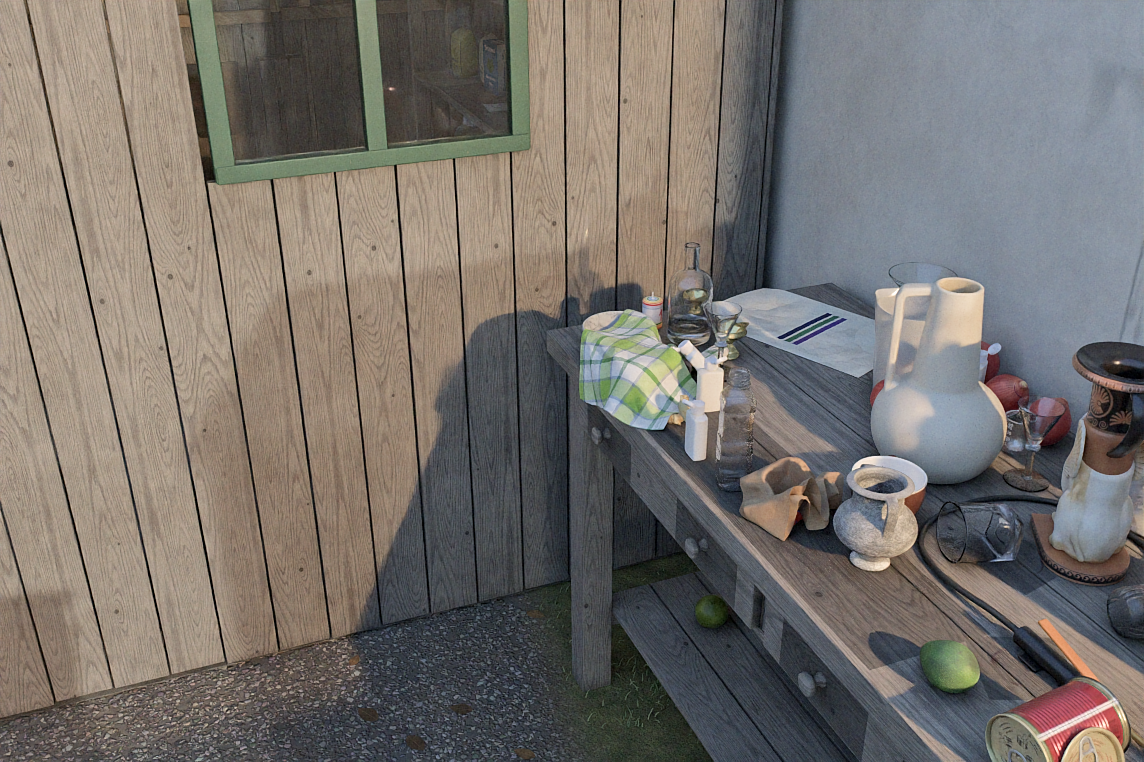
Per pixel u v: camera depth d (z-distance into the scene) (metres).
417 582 2.738
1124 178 1.727
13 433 2.222
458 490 2.665
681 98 2.448
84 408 2.254
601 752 2.407
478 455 2.645
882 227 2.312
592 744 2.428
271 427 2.423
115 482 2.344
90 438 2.284
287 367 2.378
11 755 2.412
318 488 2.524
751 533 1.624
